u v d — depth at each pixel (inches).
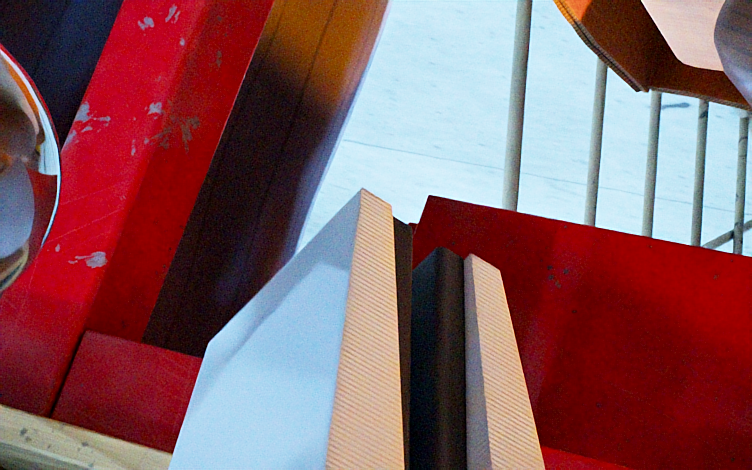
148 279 36.63
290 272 4.53
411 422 4.21
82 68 40.38
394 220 4.47
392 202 141.57
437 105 118.62
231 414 4.29
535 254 45.43
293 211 48.49
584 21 49.07
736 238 99.22
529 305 45.00
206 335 46.32
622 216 126.39
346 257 4.24
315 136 48.72
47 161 3.44
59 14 39.70
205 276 46.19
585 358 43.94
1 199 3.21
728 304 43.04
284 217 48.16
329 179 141.60
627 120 110.02
